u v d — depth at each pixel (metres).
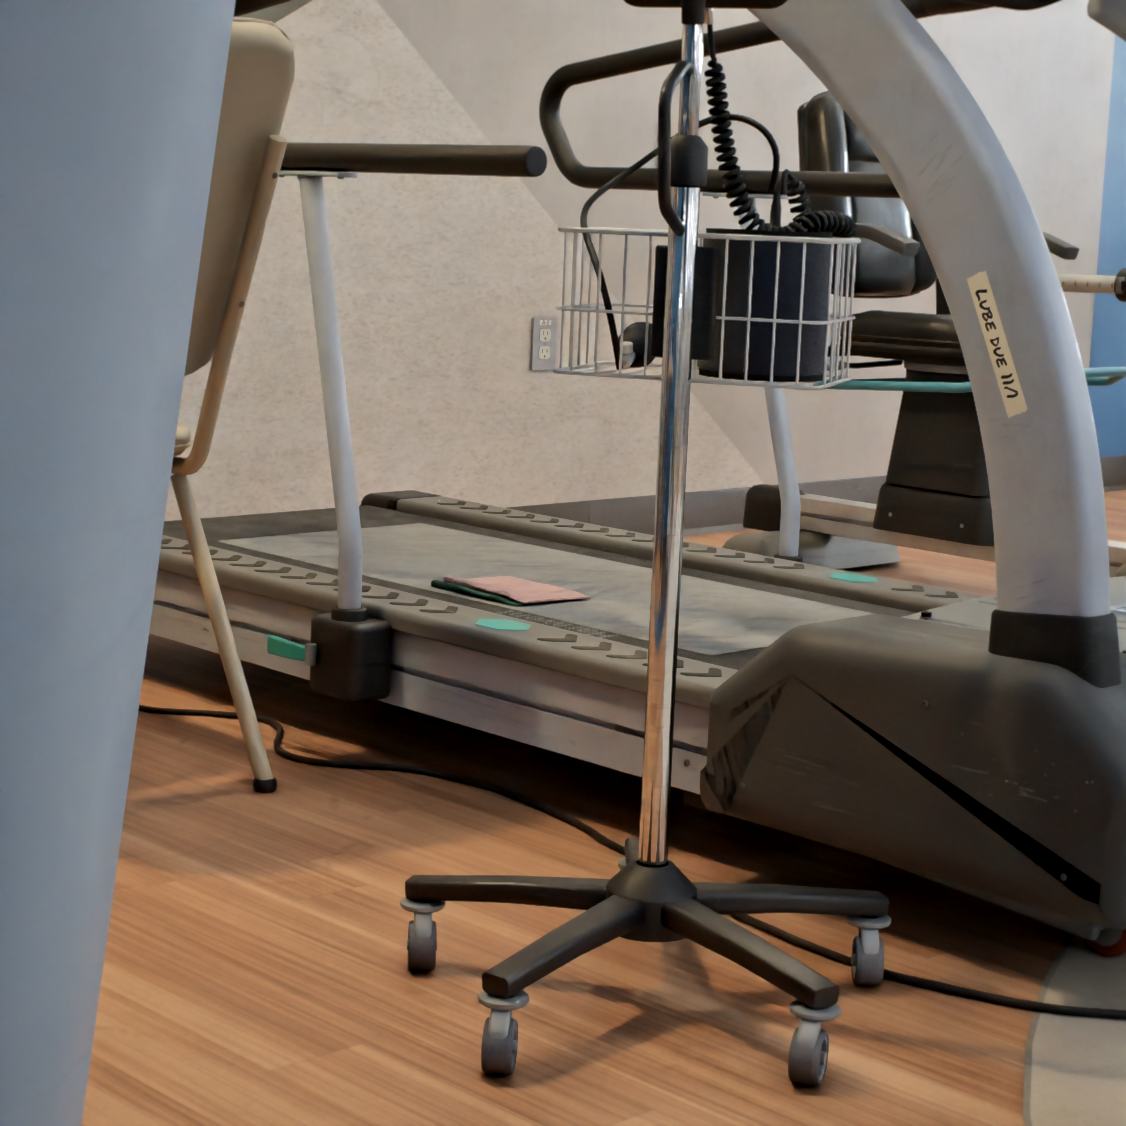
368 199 4.514
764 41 3.541
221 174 2.673
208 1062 1.965
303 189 2.988
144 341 0.138
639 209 5.053
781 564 3.514
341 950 2.272
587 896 2.157
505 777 2.988
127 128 0.131
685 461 2.086
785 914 2.449
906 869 2.500
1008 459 2.239
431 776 2.977
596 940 2.055
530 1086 1.941
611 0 4.902
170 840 2.634
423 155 2.803
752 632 3.012
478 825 2.751
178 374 0.146
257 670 3.598
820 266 2.101
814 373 2.118
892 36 2.290
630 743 2.688
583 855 2.641
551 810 2.804
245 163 2.692
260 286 4.360
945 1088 1.974
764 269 2.080
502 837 2.703
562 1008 2.133
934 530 4.520
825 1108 1.919
